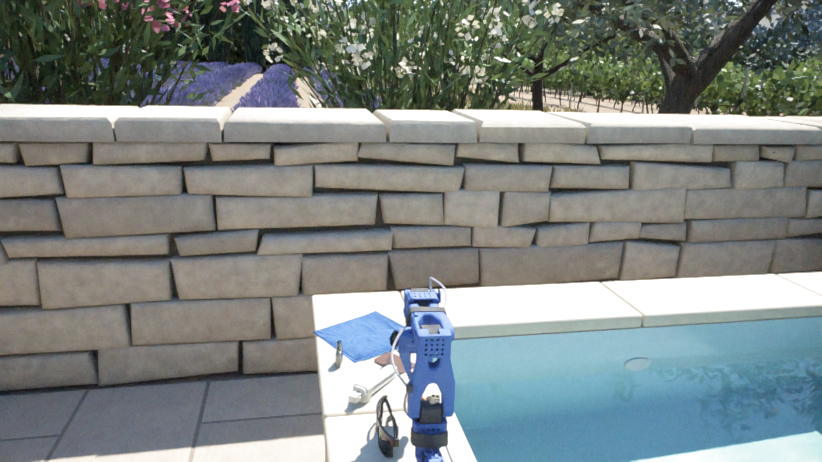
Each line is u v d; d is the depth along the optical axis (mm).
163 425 1931
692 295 1762
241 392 2132
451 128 2090
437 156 2119
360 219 2138
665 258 2441
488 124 2116
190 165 2024
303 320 2204
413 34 3622
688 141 2288
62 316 2031
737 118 2629
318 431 1929
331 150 2039
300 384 2195
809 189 2519
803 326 1738
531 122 2155
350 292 2221
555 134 2171
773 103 10473
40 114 1902
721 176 2379
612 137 2220
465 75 4125
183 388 2143
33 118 1834
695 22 4724
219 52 32908
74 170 1902
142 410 2006
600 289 1782
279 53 43920
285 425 1954
